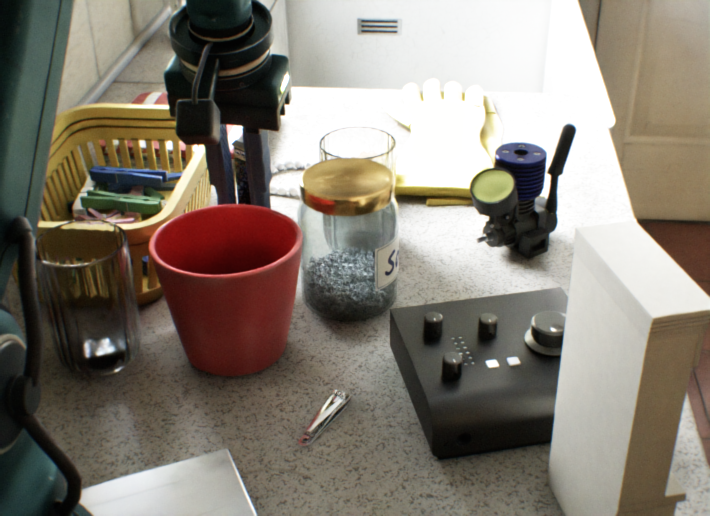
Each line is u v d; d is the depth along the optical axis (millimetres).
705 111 2554
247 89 662
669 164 2638
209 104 602
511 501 605
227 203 768
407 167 972
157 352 742
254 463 637
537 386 634
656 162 2639
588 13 2432
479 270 835
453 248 867
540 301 717
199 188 877
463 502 605
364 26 1711
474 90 1146
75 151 934
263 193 752
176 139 942
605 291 498
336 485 619
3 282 377
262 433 662
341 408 681
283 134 1083
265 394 697
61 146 908
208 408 685
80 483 389
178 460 640
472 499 607
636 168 2654
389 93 1182
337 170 757
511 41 1699
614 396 503
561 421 581
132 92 1196
